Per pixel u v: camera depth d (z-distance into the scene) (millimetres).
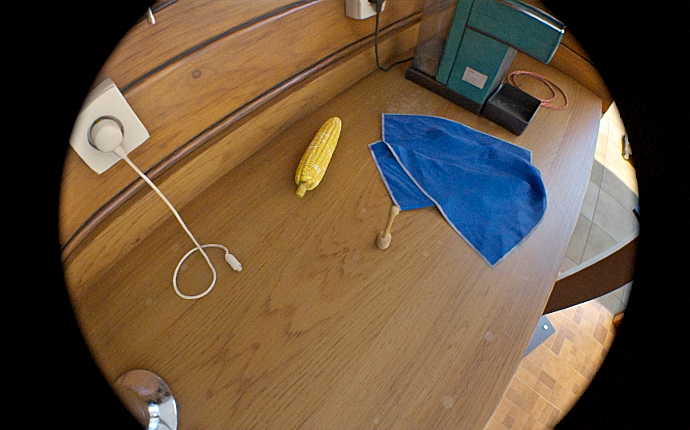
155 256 391
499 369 320
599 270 619
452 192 457
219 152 434
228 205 441
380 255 400
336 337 341
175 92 332
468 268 391
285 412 295
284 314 355
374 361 327
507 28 402
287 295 368
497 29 416
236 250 400
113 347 318
